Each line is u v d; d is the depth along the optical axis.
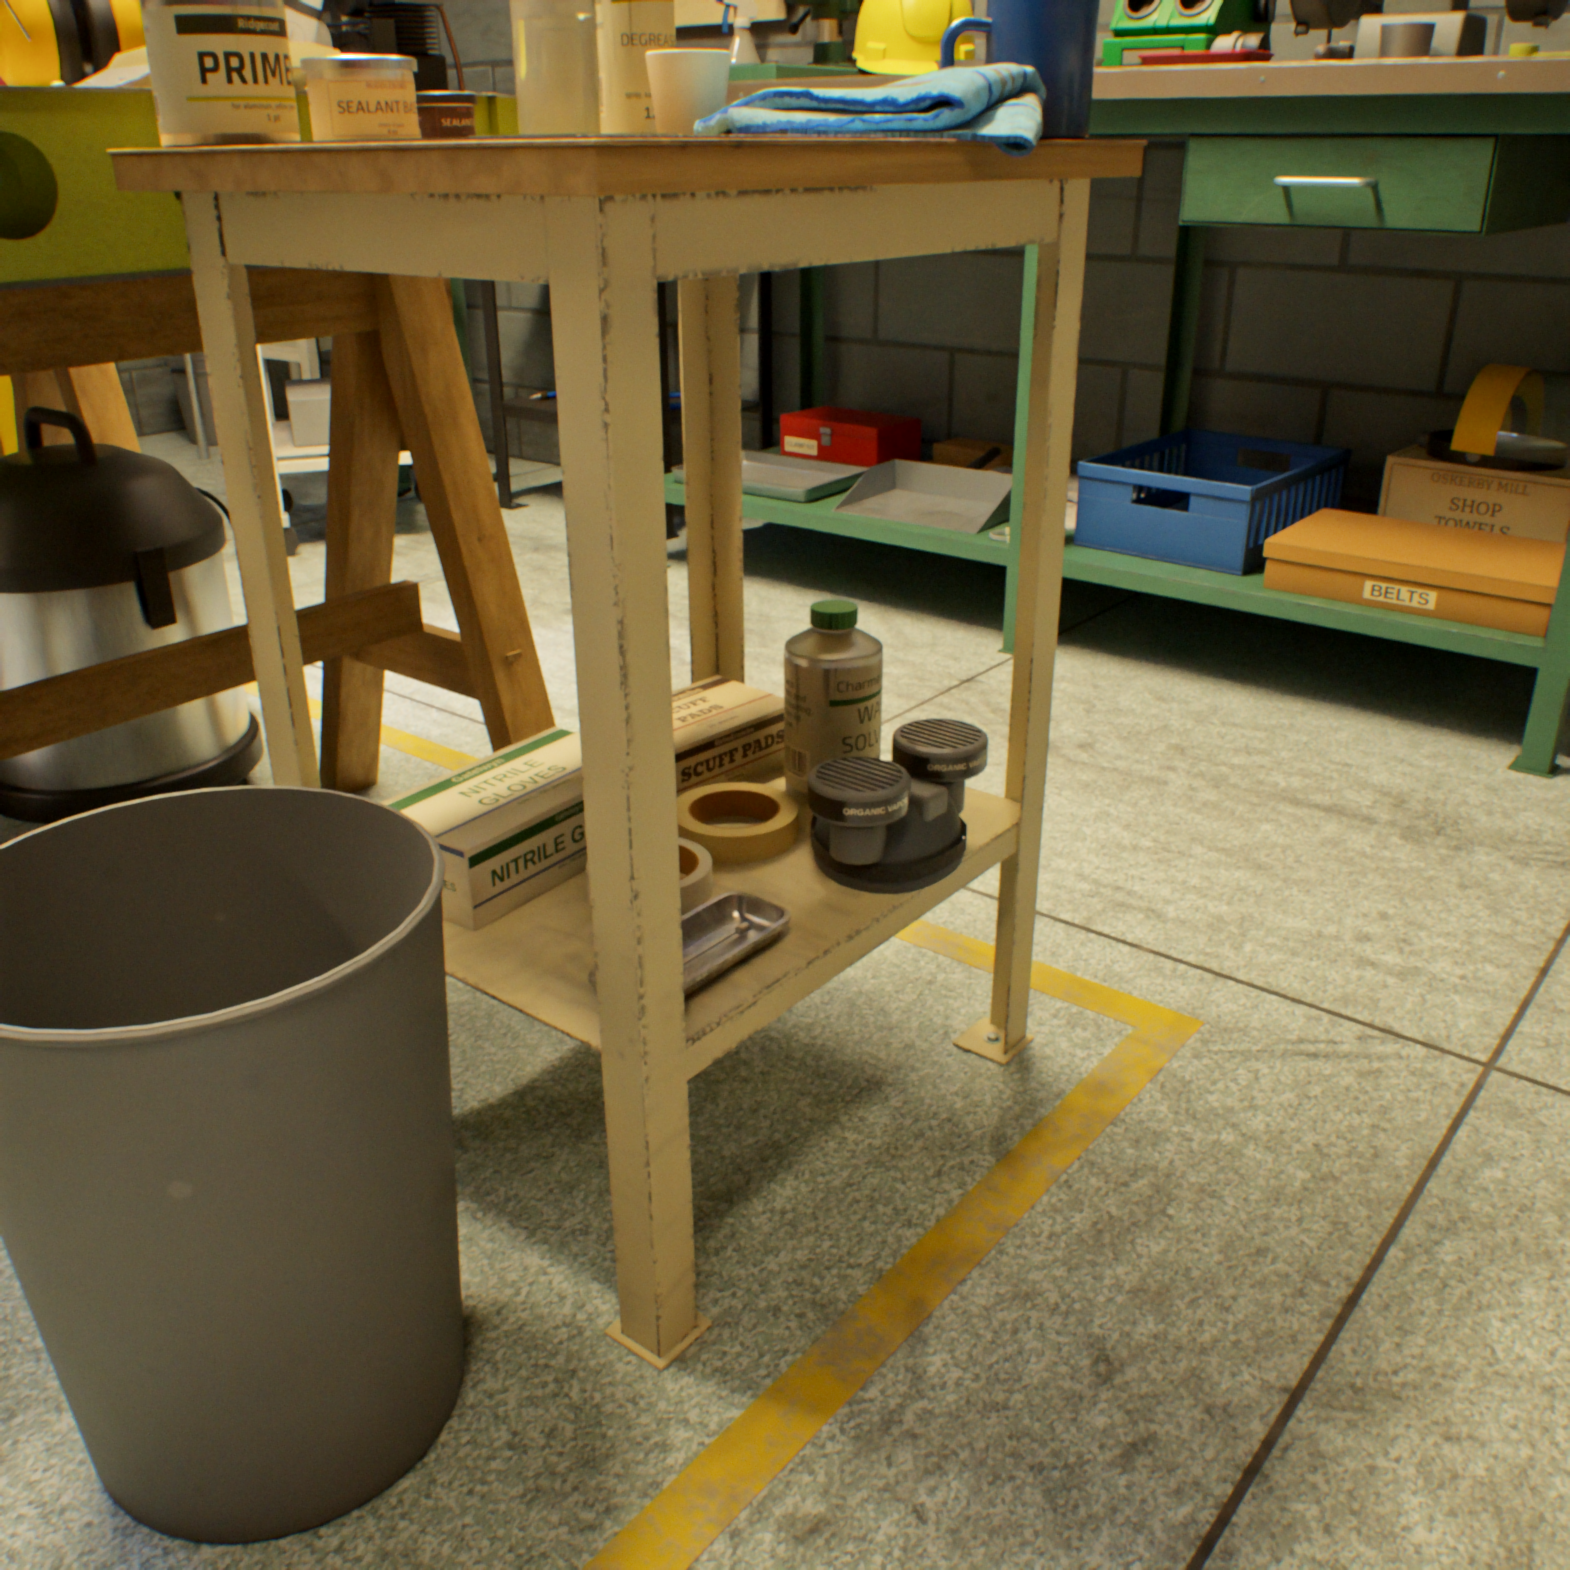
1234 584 2.190
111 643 1.673
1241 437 2.564
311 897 0.997
